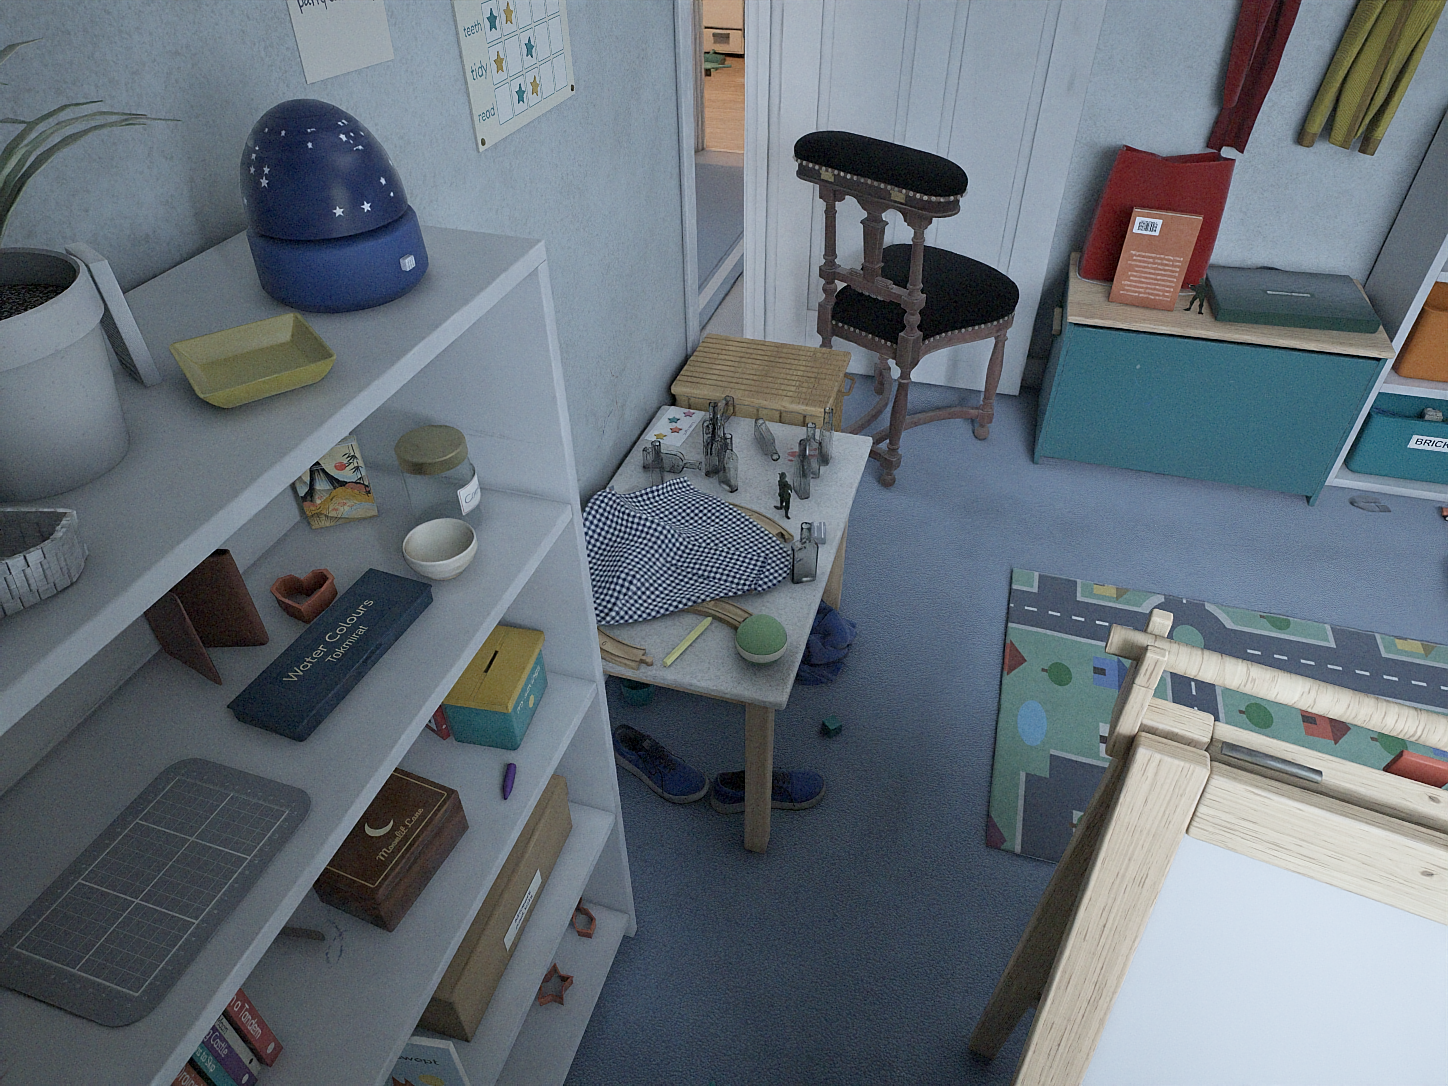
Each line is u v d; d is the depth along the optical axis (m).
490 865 0.972
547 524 0.961
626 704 1.970
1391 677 2.010
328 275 0.684
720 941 1.569
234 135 0.834
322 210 0.662
